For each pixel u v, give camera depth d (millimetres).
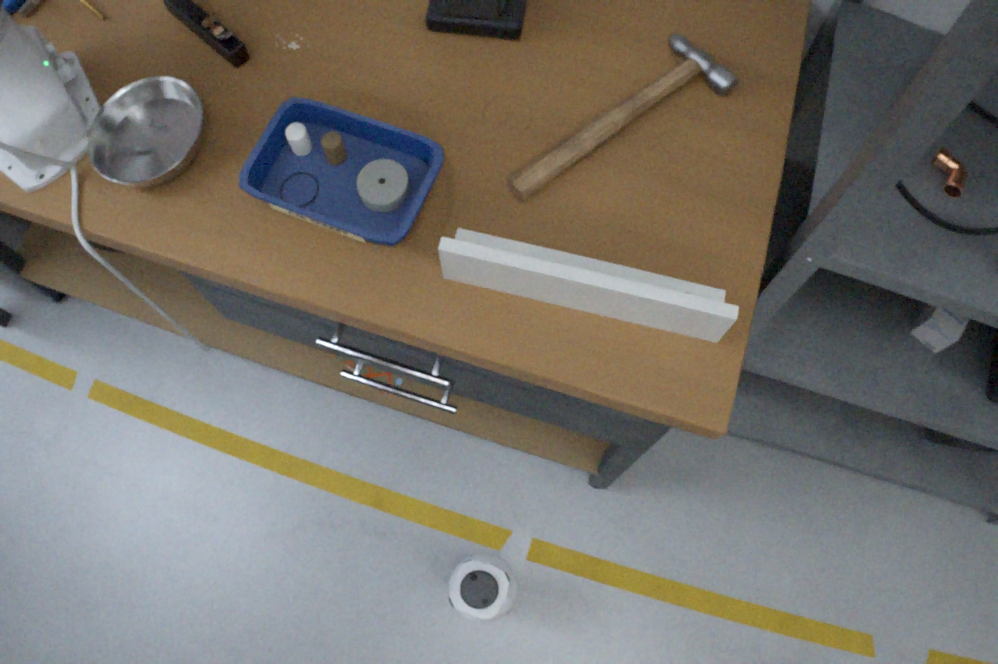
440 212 842
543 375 785
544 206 845
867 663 1513
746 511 1622
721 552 1594
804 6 944
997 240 817
